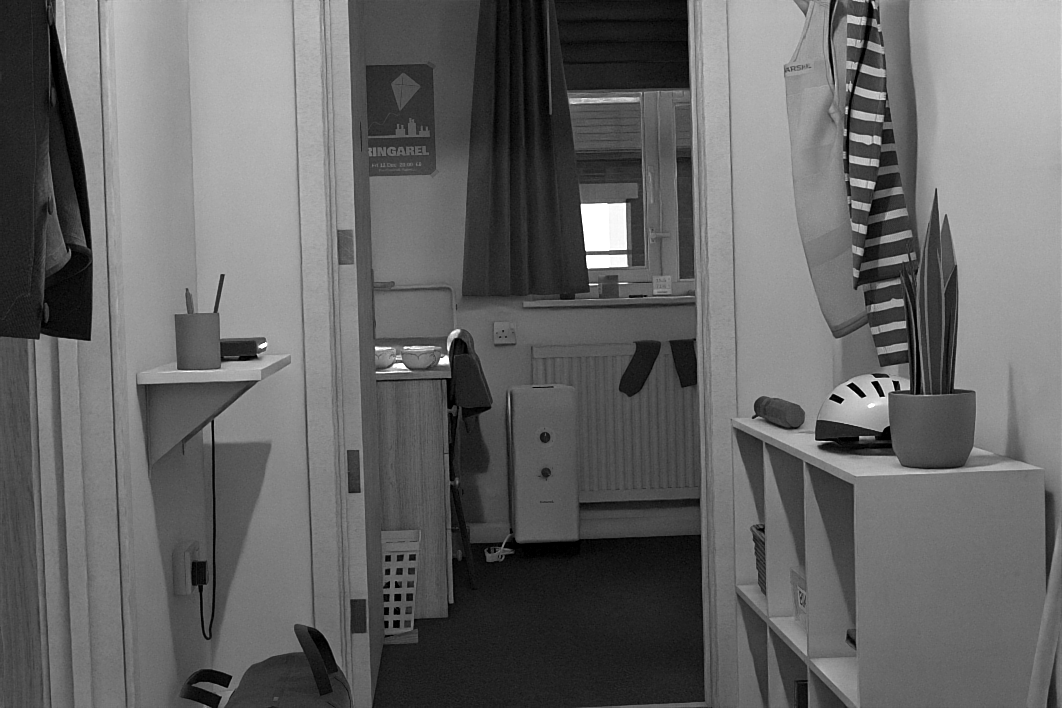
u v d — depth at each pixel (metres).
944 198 2.994
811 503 2.820
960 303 2.922
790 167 3.865
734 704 3.894
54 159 1.636
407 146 6.461
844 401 2.767
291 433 3.823
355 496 3.965
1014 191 2.630
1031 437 2.589
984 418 2.812
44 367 2.748
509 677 4.304
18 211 1.542
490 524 6.534
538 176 6.365
